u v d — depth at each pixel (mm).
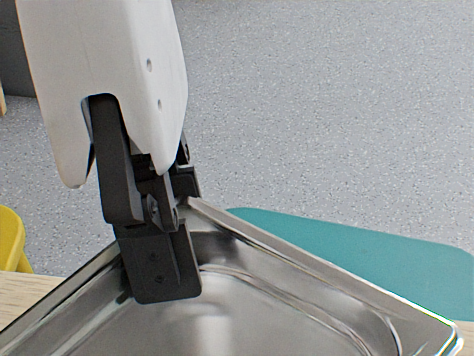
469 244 1691
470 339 553
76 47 394
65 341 453
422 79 2071
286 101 2024
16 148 1929
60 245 1716
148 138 411
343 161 1871
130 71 399
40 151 1919
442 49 2156
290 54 2157
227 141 1928
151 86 406
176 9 2317
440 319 430
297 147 1907
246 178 1841
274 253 465
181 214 488
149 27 409
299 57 2147
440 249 1019
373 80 2073
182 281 470
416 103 2006
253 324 493
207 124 1971
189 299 498
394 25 2237
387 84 2060
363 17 2267
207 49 2181
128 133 410
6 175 1866
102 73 399
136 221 419
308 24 2250
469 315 950
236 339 506
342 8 2300
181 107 461
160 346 505
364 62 2125
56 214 1778
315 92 2045
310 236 1039
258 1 2335
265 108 2007
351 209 1767
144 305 486
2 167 1885
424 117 1970
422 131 1935
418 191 1799
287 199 1792
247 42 2199
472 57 2129
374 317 440
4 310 579
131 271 469
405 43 2178
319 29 2232
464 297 967
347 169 1853
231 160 1882
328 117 1978
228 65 2131
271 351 494
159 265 458
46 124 412
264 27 2245
